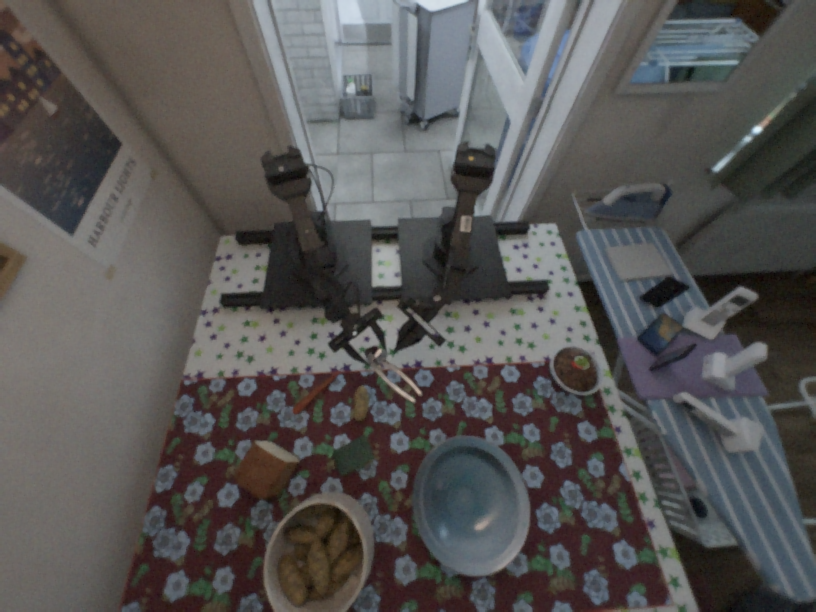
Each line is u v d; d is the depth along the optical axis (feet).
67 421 2.554
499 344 3.459
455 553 2.452
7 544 2.122
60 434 2.495
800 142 3.491
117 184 3.152
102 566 2.784
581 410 3.136
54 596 2.389
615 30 2.999
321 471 2.870
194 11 2.722
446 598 2.466
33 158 2.403
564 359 3.143
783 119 3.443
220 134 3.696
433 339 2.464
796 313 6.882
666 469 4.844
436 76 8.627
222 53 3.001
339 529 2.469
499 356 3.395
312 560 2.331
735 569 4.816
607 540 2.646
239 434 3.011
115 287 3.070
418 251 3.854
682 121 3.921
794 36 3.176
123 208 3.210
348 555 2.454
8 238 2.220
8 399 2.170
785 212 5.147
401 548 2.611
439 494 2.728
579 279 7.131
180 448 2.951
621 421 3.093
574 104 3.647
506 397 3.190
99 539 2.770
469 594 2.478
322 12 7.879
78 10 2.669
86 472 2.687
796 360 6.381
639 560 2.585
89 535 2.683
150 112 3.430
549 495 2.795
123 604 2.436
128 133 3.328
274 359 3.362
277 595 2.198
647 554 2.603
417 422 3.073
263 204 4.672
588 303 6.962
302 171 2.441
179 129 3.613
